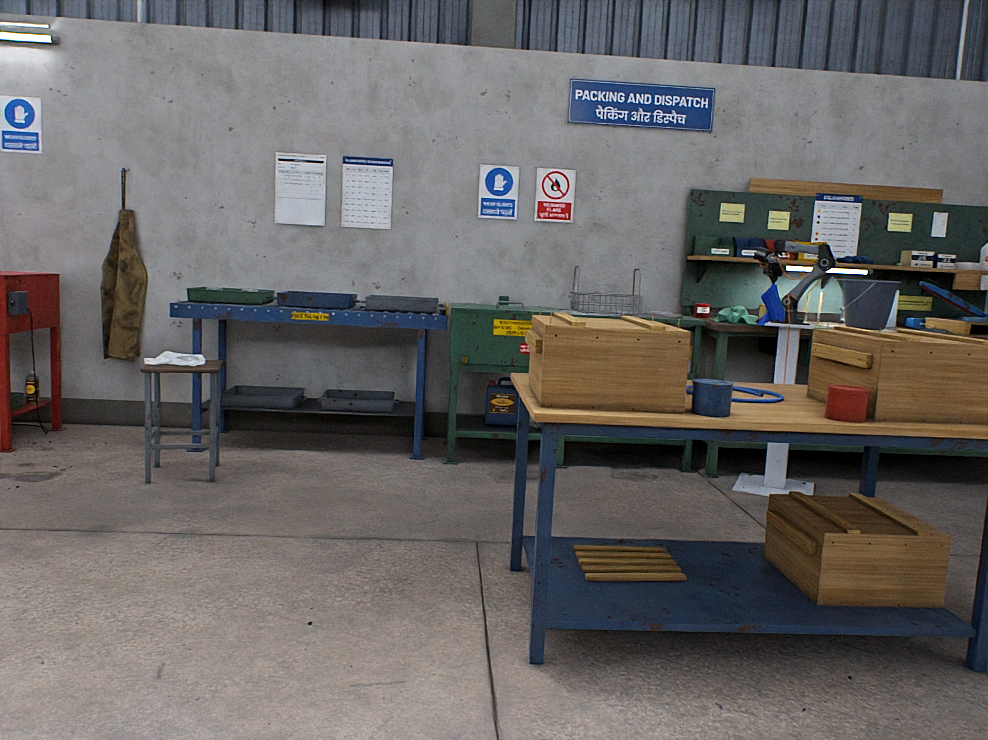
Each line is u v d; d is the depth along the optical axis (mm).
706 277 4812
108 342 4678
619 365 2112
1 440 4041
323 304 4307
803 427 2082
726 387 2095
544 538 2109
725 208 4762
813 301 4872
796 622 2218
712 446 4247
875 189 4806
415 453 4340
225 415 4754
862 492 2864
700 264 4748
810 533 2403
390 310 4339
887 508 2605
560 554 2653
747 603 2330
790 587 2469
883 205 4822
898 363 2156
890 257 4866
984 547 2216
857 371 2268
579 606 2250
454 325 4173
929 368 2165
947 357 2165
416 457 4344
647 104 4716
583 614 2199
